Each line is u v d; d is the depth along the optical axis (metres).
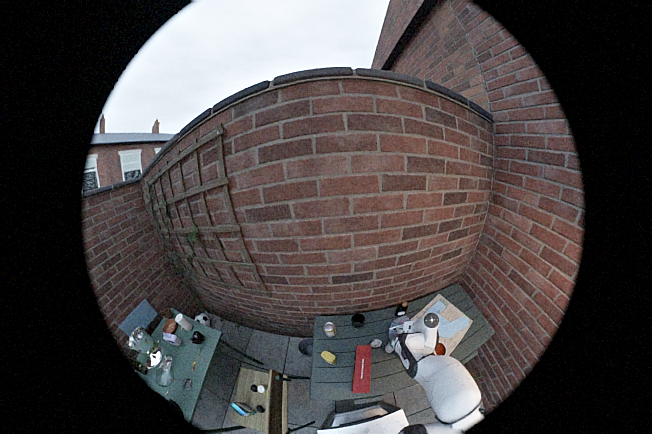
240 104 0.343
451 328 0.394
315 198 0.492
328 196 0.490
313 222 0.520
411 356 0.198
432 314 0.329
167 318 0.269
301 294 0.676
